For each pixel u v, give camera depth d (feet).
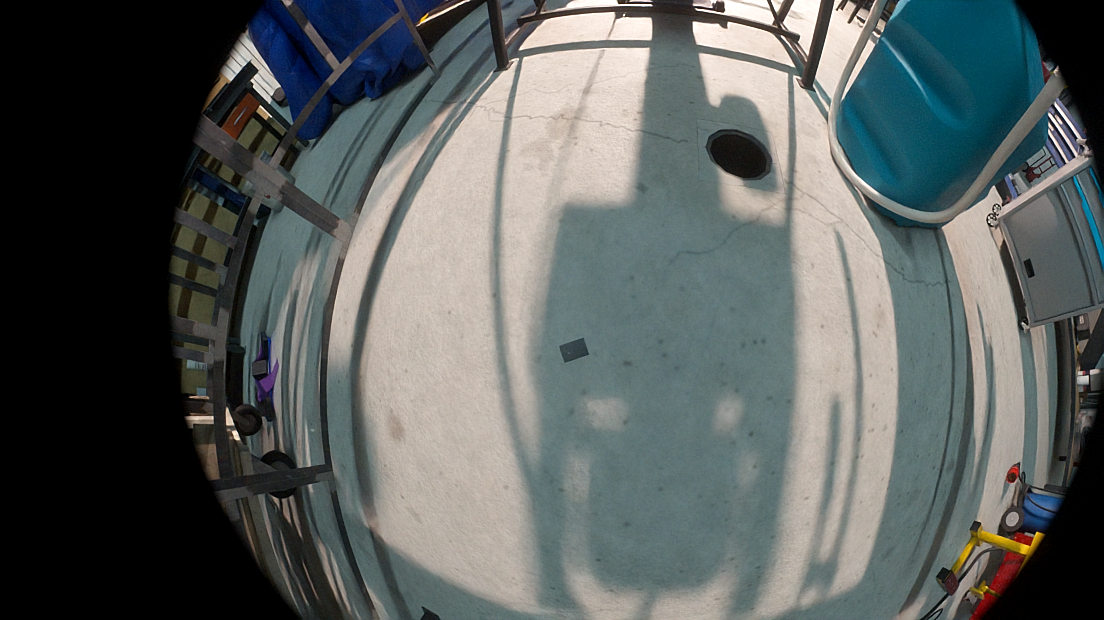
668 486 1.376
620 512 1.327
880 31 4.086
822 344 1.580
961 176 0.937
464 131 2.081
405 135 2.161
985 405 1.281
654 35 2.499
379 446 1.336
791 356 1.567
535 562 1.184
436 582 0.985
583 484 1.376
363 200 1.907
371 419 1.393
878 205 1.799
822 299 1.658
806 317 1.628
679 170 1.897
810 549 1.164
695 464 1.411
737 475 1.383
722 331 1.612
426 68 2.646
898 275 1.706
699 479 1.384
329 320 1.560
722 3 2.469
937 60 0.609
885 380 1.492
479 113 2.143
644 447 1.443
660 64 2.286
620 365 1.565
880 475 1.285
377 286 1.686
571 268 1.711
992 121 0.447
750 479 1.371
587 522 1.302
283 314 1.585
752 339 1.598
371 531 1.041
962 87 0.530
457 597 0.960
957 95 0.612
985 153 0.637
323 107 2.135
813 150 2.002
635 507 1.338
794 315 1.632
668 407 1.504
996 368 1.382
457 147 2.026
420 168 1.988
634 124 2.023
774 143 2.000
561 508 1.325
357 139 2.299
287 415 1.225
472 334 1.602
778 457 1.402
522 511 1.305
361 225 1.856
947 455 1.217
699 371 1.555
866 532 1.136
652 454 1.431
